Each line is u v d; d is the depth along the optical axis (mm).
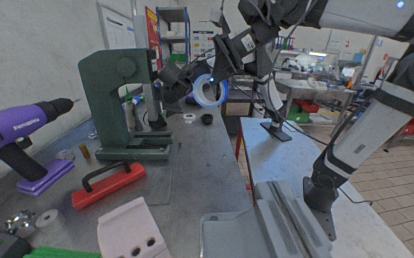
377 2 169
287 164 518
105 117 403
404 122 190
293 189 416
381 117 209
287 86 1940
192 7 3208
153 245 180
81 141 522
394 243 260
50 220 227
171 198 328
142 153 429
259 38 306
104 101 379
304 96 3923
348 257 249
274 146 623
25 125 225
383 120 208
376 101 217
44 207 275
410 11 149
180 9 1544
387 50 3865
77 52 523
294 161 532
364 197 1250
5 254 166
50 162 308
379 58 3987
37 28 359
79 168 393
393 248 252
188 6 3192
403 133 1856
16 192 297
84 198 285
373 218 317
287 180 449
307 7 223
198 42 3608
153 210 298
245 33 311
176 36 1849
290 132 739
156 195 327
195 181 378
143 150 442
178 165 431
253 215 197
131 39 977
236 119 2429
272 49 3658
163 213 293
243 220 204
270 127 733
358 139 243
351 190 401
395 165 1652
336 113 3435
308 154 571
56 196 303
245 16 312
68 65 485
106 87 361
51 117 276
